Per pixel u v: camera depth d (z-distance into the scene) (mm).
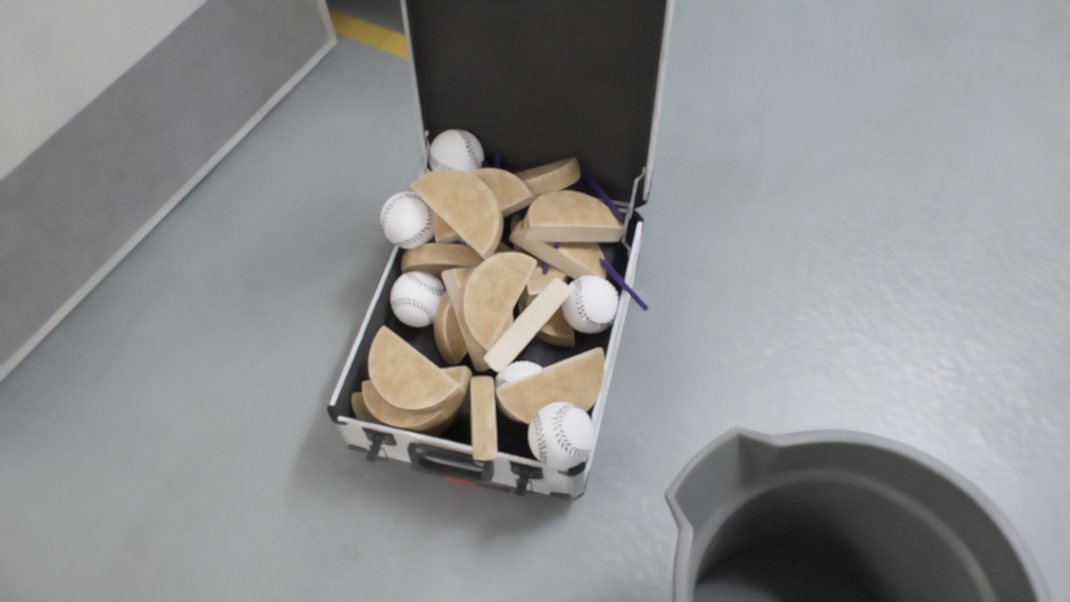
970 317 1236
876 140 1417
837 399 1176
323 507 1120
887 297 1259
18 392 1224
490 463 1022
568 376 1032
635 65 1058
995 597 809
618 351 1227
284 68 1471
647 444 1151
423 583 1065
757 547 1062
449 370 1060
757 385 1191
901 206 1345
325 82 1532
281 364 1234
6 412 1208
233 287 1307
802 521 983
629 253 1163
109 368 1240
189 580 1076
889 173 1380
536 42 1068
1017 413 1156
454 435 1110
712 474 843
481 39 1085
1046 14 1561
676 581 760
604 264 1154
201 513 1121
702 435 1155
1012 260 1285
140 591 1071
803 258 1300
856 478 877
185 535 1107
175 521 1117
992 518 781
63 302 1262
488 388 1017
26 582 1082
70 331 1275
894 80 1487
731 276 1287
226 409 1199
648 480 1125
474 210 1093
